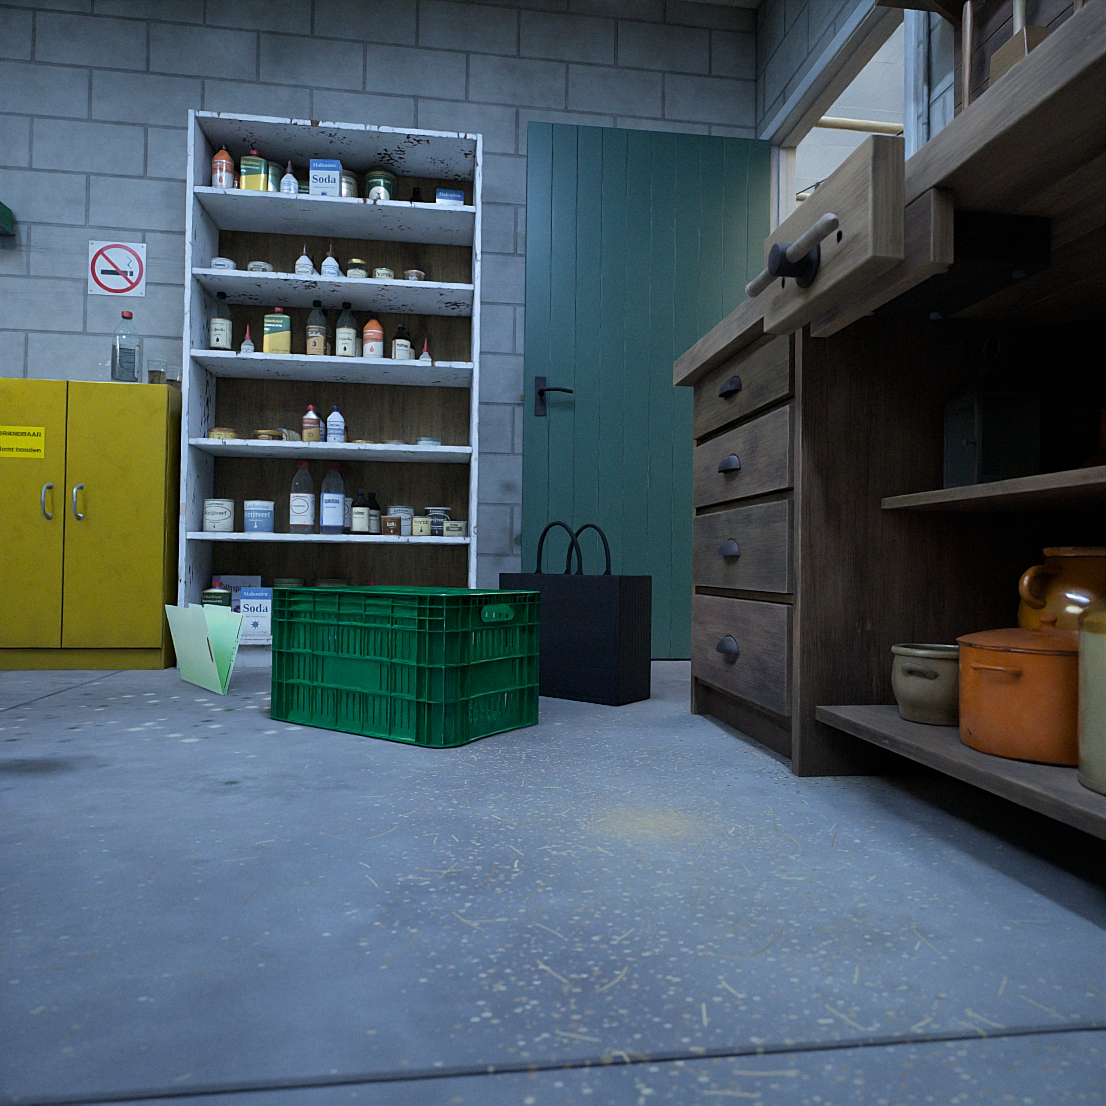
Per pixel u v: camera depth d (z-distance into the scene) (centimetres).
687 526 312.7
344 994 67.9
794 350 144.9
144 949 75.3
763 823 114.8
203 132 284.6
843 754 141.6
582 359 308.8
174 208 304.7
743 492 165.4
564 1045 61.1
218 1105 53.9
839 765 141.4
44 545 261.2
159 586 265.8
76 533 262.6
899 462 143.9
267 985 69.2
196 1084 56.0
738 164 317.5
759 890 91.0
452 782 134.2
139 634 264.7
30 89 298.4
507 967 72.8
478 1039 61.7
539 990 69.0
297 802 121.9
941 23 210.6
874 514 143.1
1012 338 147.3
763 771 144.1
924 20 214.6
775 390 150.1
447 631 158.9
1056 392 148.3
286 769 141.2
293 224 299.9
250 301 302.5
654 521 311.2
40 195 298.3
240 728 175.3
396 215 291.0
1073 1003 68.0
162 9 305.2
